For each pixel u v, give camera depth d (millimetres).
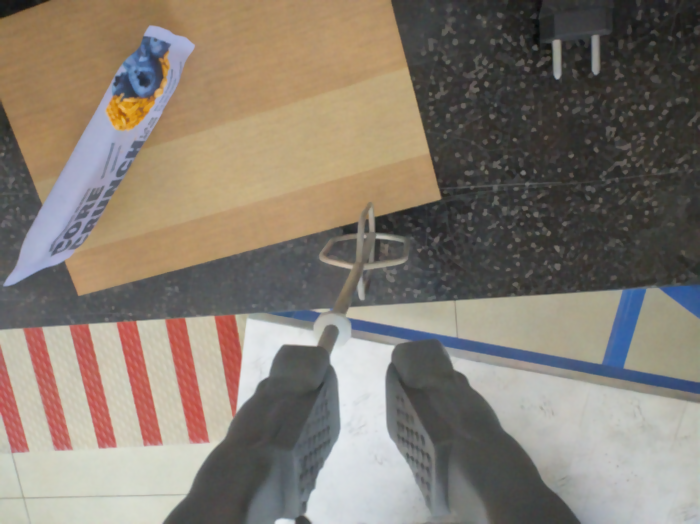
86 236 357
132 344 1408
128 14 338
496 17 318
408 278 359
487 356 466
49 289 391
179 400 1428
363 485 495
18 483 1553
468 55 324
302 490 145
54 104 356
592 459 464
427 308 1299
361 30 324
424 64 328
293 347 168
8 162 373
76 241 348
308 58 331
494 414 151
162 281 380
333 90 334
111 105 297
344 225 356
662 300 1231
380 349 464
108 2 338
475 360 457
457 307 1290
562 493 474
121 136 309
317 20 326
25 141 364
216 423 1431
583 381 450
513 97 327
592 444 461
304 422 148
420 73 330
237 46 335
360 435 485
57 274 388
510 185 338
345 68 330
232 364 1384
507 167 336
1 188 378
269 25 330
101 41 344
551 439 464
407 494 492
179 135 351
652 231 334
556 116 326
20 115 361
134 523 1537
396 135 335
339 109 336
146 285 382
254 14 329
